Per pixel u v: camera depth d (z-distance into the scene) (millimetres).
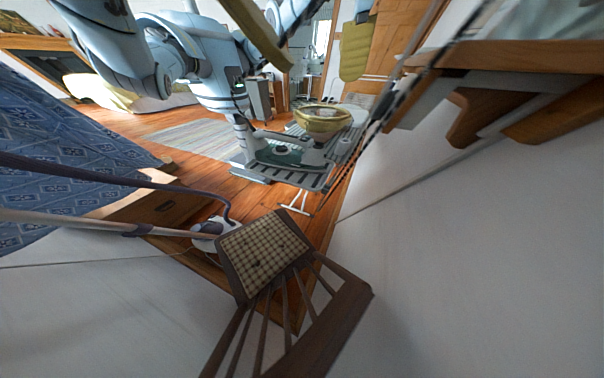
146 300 402
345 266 449
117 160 315
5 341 216
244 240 537
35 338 233
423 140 381
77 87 2557
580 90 126
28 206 259
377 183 554
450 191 220
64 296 317
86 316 297
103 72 236
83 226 249
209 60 546
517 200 141
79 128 247
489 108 180
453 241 179
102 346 260
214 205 1161
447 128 308
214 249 732
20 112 205
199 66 525
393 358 177
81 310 304
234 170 1355
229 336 294
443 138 303
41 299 292
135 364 255
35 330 242
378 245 333
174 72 362
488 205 163
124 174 333
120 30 187
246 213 1112
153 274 530
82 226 248
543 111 144
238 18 126
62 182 265
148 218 775
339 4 1666
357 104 1587
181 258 740
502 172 166
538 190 131
